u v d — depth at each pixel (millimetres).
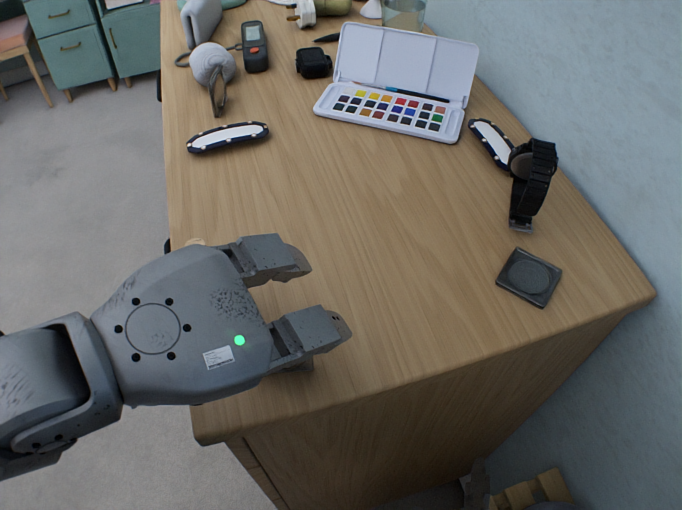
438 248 449
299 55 645
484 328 395
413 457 673
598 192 486
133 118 2134
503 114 590
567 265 436
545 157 407
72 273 1561
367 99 590
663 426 444
